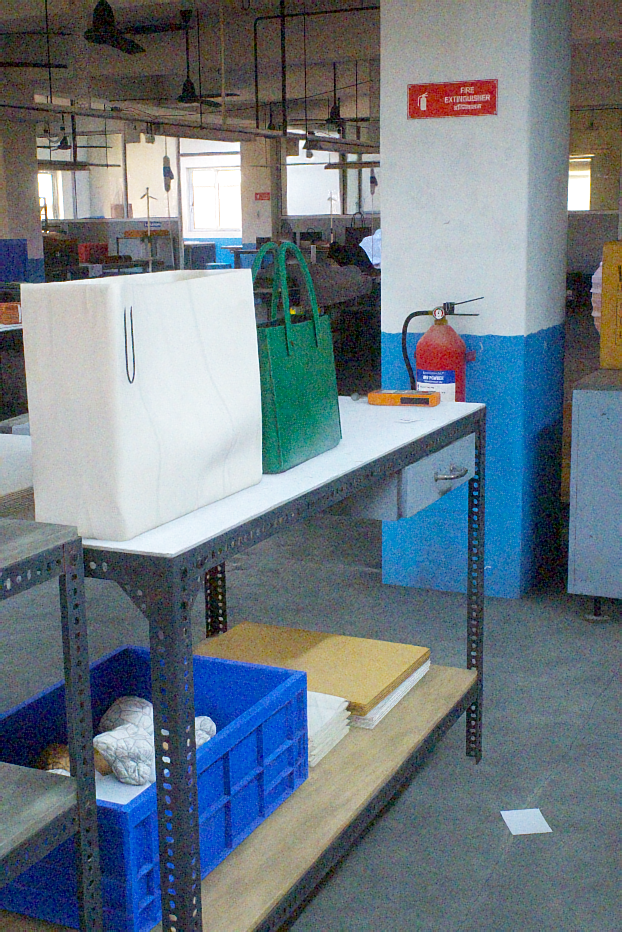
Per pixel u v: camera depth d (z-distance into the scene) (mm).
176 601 1591
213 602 3177
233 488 1895
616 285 3970
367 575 4445
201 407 1797
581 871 2429
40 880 1883
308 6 10698
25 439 2236
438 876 2419
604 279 3983
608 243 3957
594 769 2871
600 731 3080
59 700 2248
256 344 1934
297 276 8858
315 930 2243
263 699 2168
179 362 1792
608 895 2342
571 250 16483
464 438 2645
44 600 4216
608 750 2971
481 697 2898
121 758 2143
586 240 16376
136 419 1644
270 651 2873
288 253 17028
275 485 1964
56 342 1619
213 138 8748
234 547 1729
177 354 1792
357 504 2392
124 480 1619
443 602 4122
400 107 3998
